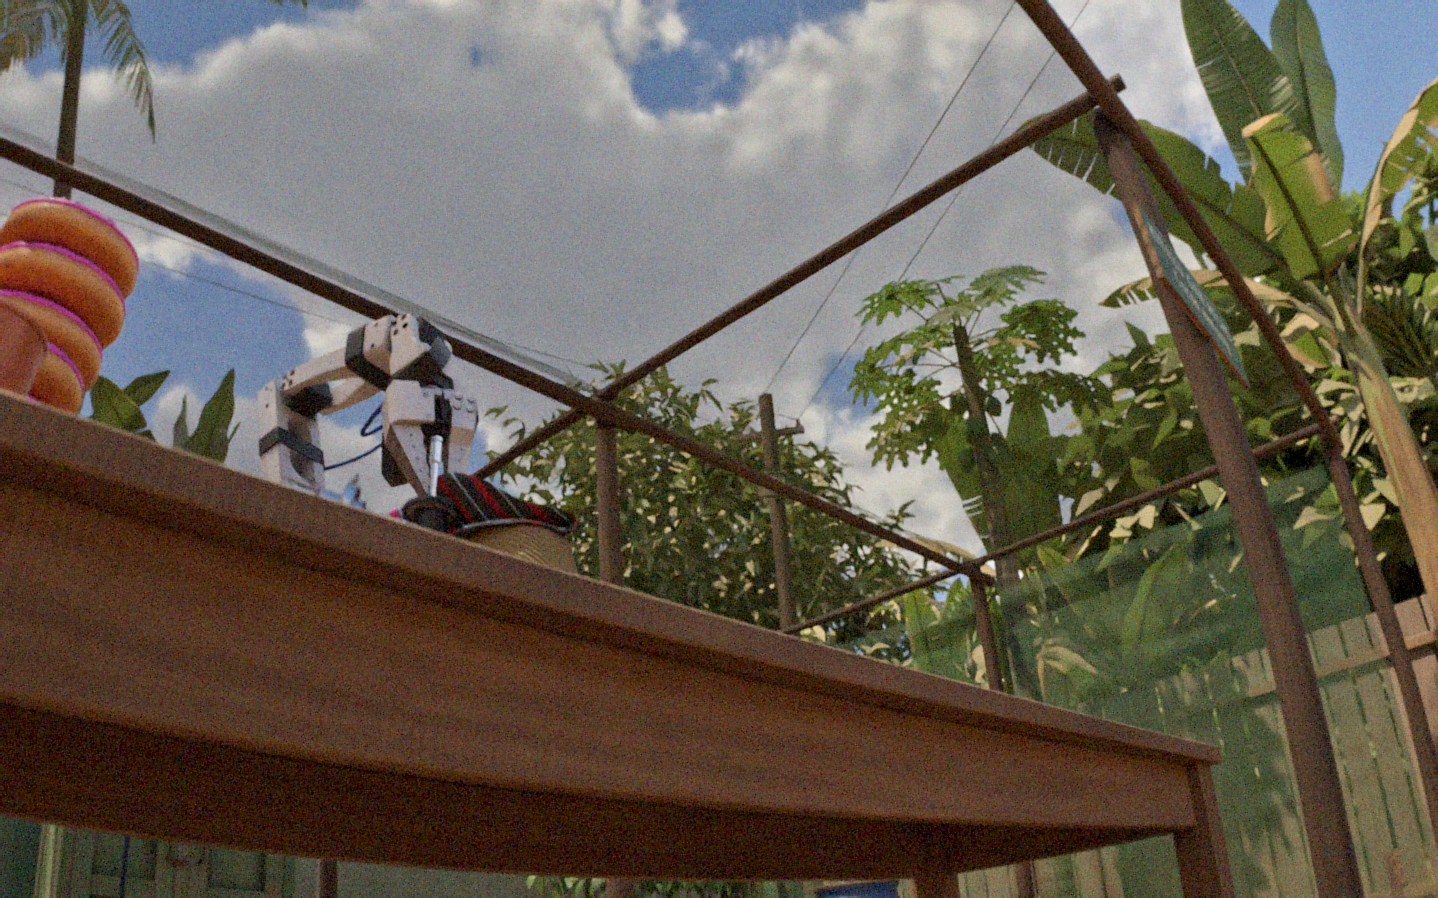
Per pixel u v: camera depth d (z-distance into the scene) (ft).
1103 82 7.189
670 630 1.949
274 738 1.382
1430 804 10.690
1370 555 12.263
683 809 3.964
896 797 2.471
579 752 1.796
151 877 10.119
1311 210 15.074
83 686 1.200
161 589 1.336
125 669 1.253
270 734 1.380
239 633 1.404
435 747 1.581
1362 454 28.888
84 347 1.918
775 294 9.837
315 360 2.620
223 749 2.704
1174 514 33.454
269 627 1.444
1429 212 29.540
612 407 11.375
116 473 1.246
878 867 4.742
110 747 2.456
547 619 1.807
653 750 1.931
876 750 2.482
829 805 2.263
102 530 1.298
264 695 1.397
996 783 2.877
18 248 1.844
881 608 54.452
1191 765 4.237
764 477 13.074
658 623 1.931
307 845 2.779
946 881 5.017
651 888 15.396
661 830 3.835
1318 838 4.993
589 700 1.862
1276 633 5.536
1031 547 36.380
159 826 2.474
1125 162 7.417
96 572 1.271
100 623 1.250
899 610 55.172
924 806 2.550
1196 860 4.074
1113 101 7.337
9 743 2.253
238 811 2.663
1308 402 11.944
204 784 2.619
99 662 1.229
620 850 3.648
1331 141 17.709
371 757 1.492
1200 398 6.397
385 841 2.975
